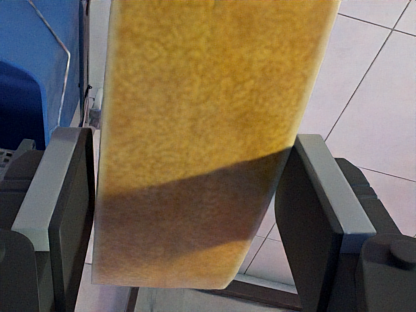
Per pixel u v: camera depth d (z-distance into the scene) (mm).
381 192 1590
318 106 1373
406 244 73
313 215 90
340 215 83
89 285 1846
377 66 1263
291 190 105
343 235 79
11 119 1196
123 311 1815
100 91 1367
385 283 68
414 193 1578
